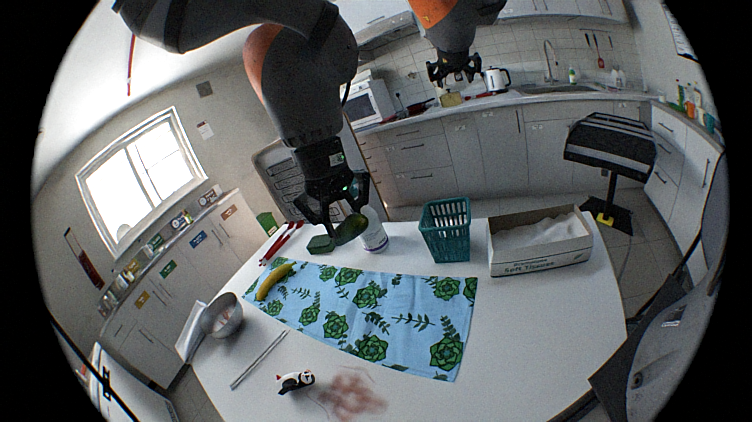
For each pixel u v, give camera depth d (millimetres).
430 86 1888
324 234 717
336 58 205
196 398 763
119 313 607
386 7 1289
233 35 1326
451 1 212
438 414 208
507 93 1394
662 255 474
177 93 1442
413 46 1698
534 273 349
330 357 356
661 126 443
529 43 1230
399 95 2043
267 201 2566
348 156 1470
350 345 370
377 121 1902
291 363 358
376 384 285
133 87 785
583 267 294
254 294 604
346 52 212
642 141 453
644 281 503
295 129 258
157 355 790
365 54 1762
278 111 245
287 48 191
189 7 72
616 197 1063
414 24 1283
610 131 640
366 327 398
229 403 263
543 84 1382
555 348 213
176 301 1135
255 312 529
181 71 1261
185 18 78
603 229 957
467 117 1419
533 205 1490
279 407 263
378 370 308
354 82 1989
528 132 1271
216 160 1970
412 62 1804
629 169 383
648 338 77
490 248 382
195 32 99
